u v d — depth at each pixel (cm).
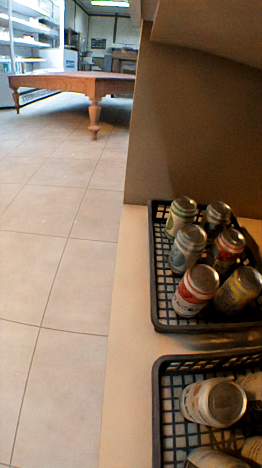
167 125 45.7
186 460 17.9
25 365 34.1
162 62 35.4
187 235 38.9
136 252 49.2
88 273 54.3
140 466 18.4
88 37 571.4
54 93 308.5
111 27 548.6
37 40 257.8
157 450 16.6
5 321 40.2
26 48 251.7
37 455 22.0
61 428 26.6
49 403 29.6
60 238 62.2
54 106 213.7
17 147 112.4
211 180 56.4
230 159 51.3
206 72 36.3
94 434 26.8
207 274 32.5
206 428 22.8
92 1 398.3
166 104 42.1
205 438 21.6
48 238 61.5
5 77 174.8
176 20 15.9
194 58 34.4
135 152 51.1
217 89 38.8
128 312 37.6
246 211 64.2
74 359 37.3
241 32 14.5
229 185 57.3
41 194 78.1
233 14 10.8
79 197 79.3
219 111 42.4
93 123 120.1
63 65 297.5
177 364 28.0
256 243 57.1
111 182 90.4
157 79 38.1
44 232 63.1
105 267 56.6
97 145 122.7
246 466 12.6
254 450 16.8
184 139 48.1
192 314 35.3
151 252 40.7
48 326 41.7
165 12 13.9
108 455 19.2
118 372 29.0
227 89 38.5
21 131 136.6
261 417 23.4
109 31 559.1
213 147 49.2
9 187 79.5
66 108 206.1
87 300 48.3
